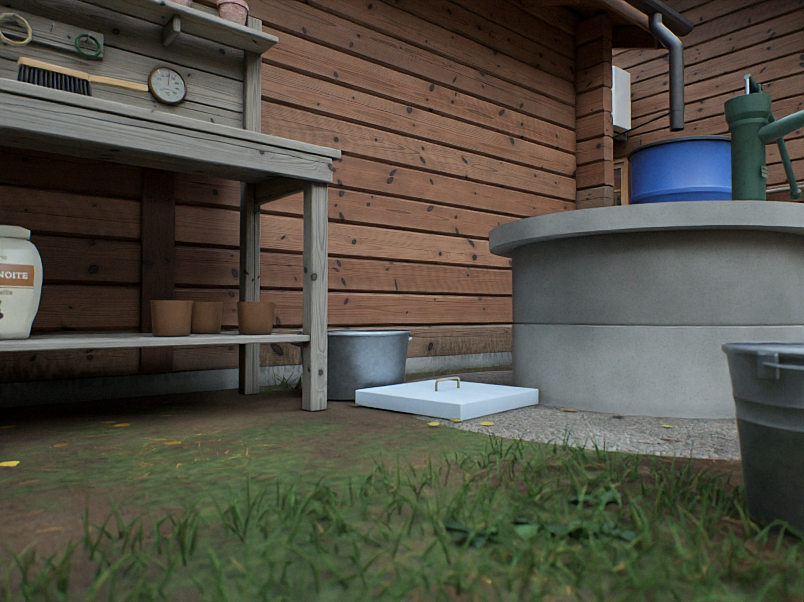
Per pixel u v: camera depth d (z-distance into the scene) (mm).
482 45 3427
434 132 3165
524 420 1674
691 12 5090
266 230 2522
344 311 2771
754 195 1919
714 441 1402
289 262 2590
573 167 3987
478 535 792
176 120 1557
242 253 2252
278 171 1752
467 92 3343
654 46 3931
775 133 1890
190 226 2313
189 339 1608
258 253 2261
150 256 2195
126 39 1997
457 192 3269
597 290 1842
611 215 1735
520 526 833
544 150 3784
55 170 2019
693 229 1733
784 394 804
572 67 4001
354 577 659
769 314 1755
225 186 2408
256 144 1708
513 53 3603
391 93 2979
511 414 1773
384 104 2948
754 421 852
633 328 1781
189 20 2013
